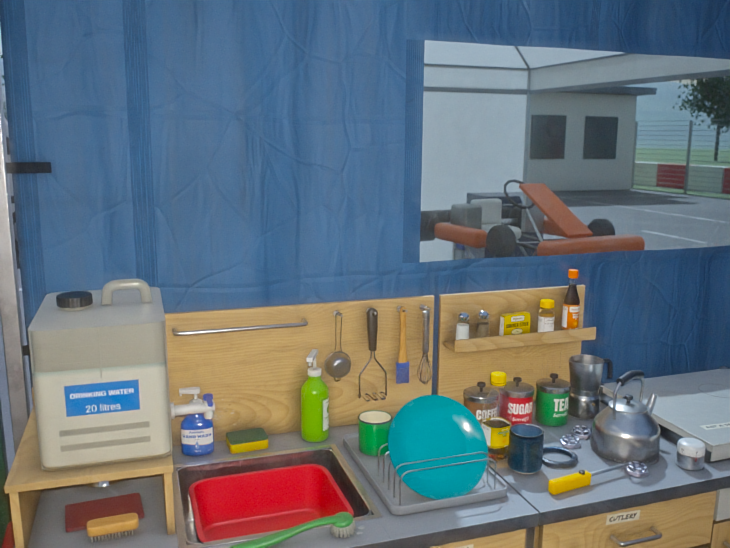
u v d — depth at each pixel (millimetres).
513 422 1842
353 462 1661
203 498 1610
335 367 1780
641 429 1653
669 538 1597
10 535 1454
